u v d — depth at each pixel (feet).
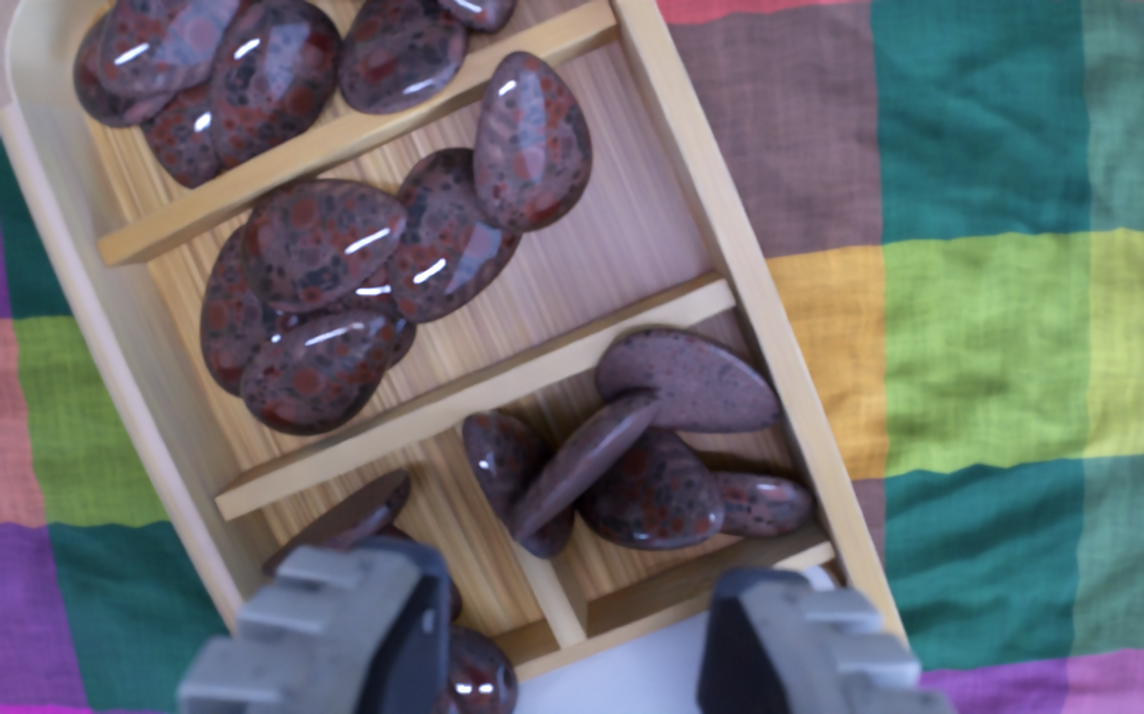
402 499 0.636
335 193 0.619
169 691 0.755
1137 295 0.696
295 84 0.615
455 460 0.702
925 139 0.681
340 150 0.611
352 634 0.306
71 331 0.708
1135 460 0.715
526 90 0.580
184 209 0.609
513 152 0.594
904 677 0.310
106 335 0.596
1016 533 0.727
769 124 0.681
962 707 0.751
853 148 0.683
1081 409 0.710
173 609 0.742
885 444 0.716
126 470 0.723
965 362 0.705
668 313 0.618
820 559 0.643
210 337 0.659
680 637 0.671
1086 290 0.697
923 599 0.736
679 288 0.664
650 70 0.568
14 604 0.745
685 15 0.669
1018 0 0.664
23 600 0.744
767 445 0.699
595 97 0.662
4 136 0.576
